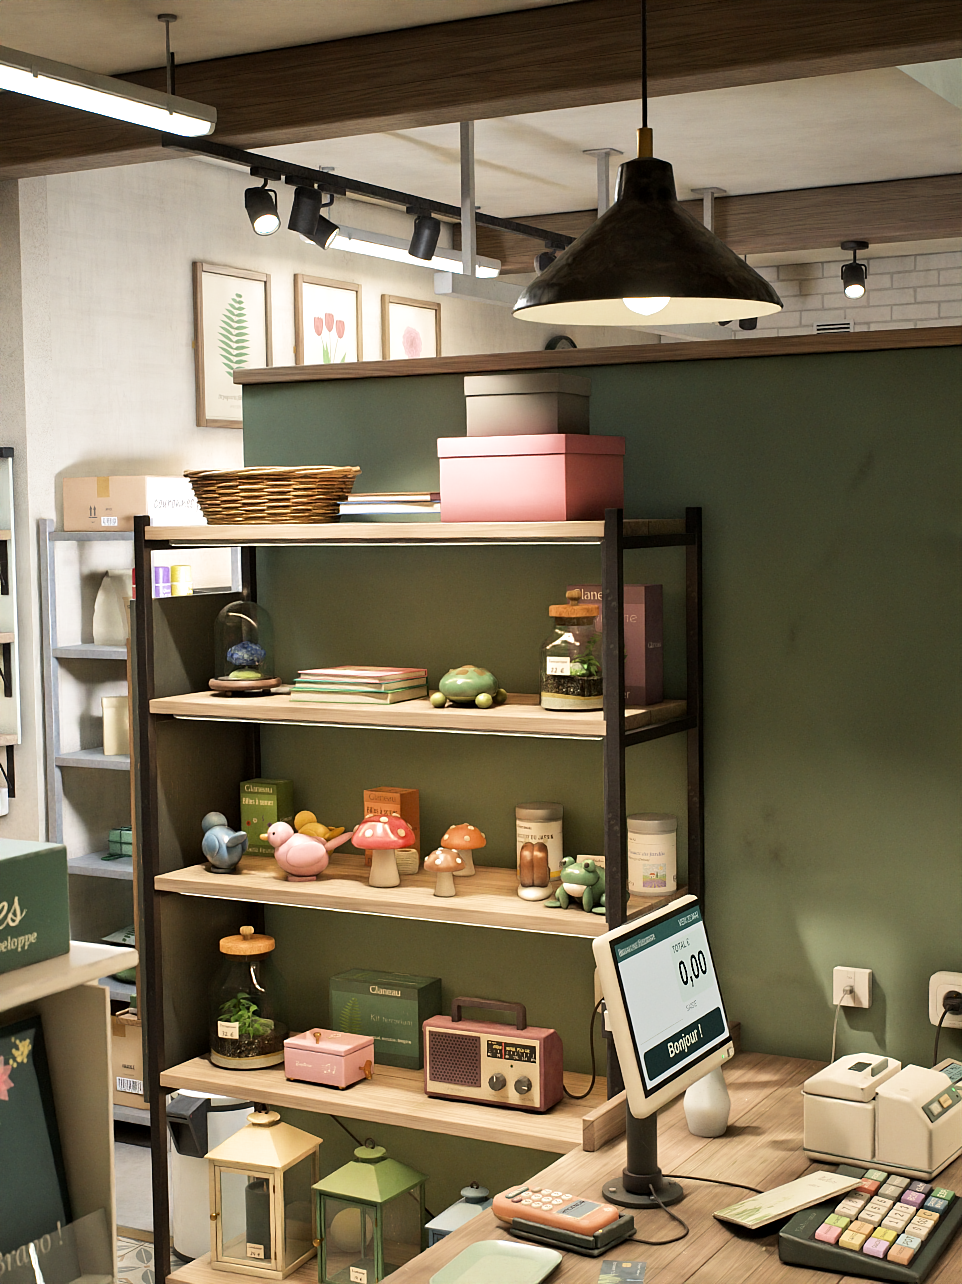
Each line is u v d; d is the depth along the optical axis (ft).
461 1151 11.700
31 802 18.460
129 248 19.434
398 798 11.290
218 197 20.718
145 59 15.794
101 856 18.820
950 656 10.013
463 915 10.205
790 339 10.278
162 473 19.975
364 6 14.233
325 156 20.253
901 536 10.096
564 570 11.081
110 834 18.864
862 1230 7.681
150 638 11.156
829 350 10.179
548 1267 7.589
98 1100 3.843
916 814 10.160
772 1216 7.854
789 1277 7.535
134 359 19.539
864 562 10.204
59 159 16.684
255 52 15.610
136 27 14.748
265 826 11.791
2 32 14.839
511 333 26.668
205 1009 11.817
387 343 23.670
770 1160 8.879
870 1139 8.663
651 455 10.763
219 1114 15.232
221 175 20.757
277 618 12.095
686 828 10.817
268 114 15.552
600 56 14.088
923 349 9.970
